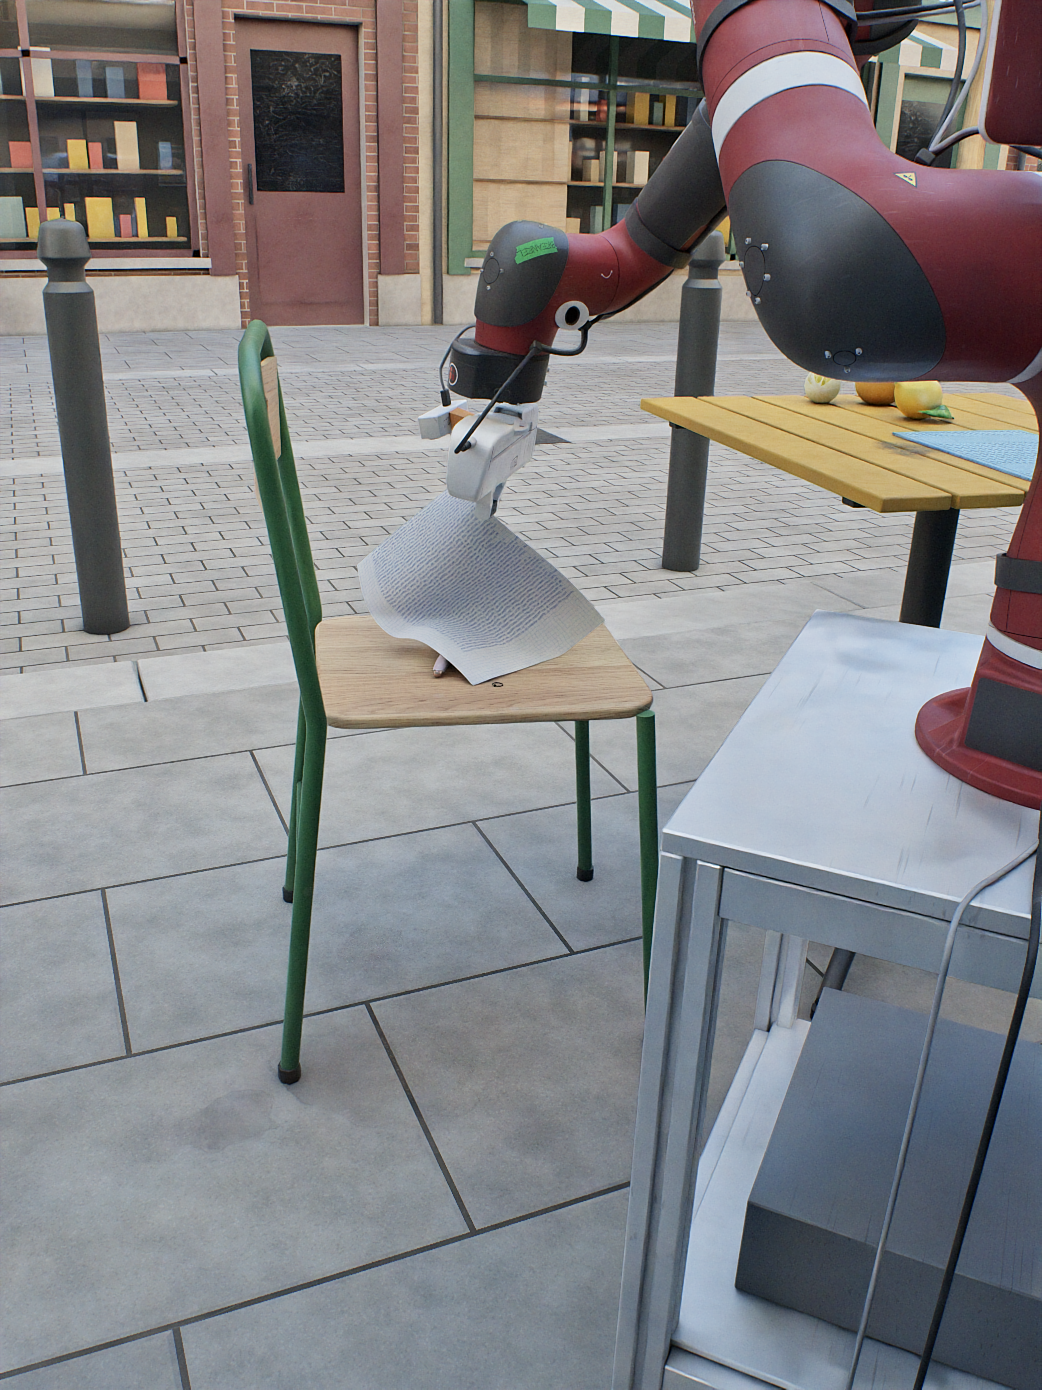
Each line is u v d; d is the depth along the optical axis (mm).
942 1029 1087
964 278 685
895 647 1009
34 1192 1188
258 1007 1480
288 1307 1072
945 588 1481
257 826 1909
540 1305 1082
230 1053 1398
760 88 741
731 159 754
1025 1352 831
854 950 679
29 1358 1011
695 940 722
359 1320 1062
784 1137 955
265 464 1079
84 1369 1004
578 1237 1158
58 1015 1452
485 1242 1149
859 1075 1027
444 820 1943
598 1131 1295
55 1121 1283
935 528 1440
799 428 1405
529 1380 1010
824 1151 941
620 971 1570
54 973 1531
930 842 696
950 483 1140
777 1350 880
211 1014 1464
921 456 1264
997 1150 944
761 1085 1157
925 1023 1095
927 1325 861
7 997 1481
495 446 1193
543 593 1392
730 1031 1459
